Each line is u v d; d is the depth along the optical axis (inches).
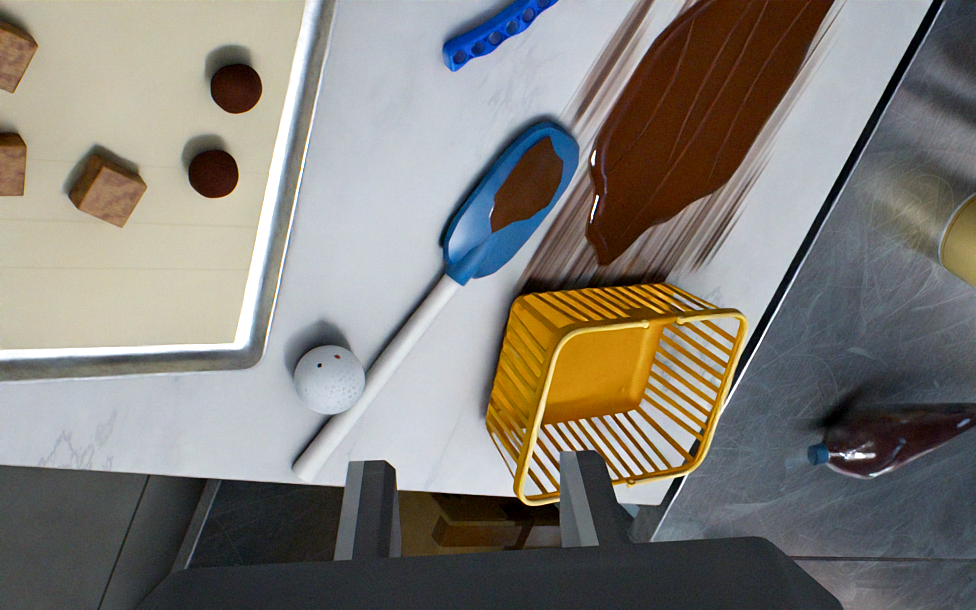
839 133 39.48
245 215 28.43
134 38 24.82
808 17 35.90
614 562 7.81
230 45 26.11
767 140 37.69
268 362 31.16
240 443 31.95
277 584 7.45
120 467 30.15
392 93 29.25
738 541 8.07
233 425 31.53
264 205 28.61
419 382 34.52
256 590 7.39
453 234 32.01
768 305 42.71
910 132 41.59
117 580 76.45
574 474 9.93
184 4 25.07
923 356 49.55
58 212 25.76
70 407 28.49
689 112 35.07
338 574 7.57
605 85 32.91
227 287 29.14
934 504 56.88
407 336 32.76
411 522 72.85
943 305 48.45
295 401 32.31
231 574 7.51
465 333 34.58
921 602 61.64
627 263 36.92
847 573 55.38
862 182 41.47
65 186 25.56
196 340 29.38
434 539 71.29
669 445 42.77
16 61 23.10
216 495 67.57
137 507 74.52
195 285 28.60
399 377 33.99
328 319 31.57
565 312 33.73
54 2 23.54
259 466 32.71
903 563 58.17
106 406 29.05
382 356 32.86
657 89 33.96
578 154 33.08
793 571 8.08
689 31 33.54
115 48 24.70
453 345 34.55
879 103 40.51
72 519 72.19
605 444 38.04
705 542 8.05
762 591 7.61
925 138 42.24
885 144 41.14
